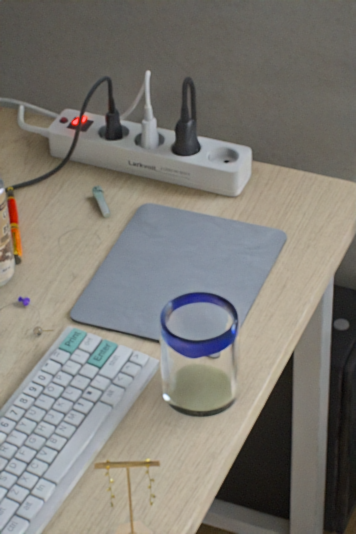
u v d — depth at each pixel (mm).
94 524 1486
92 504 1506
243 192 1895
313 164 2235
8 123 2032
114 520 1489
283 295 1741
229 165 1873
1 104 2412
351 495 2369
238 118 2239
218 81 2212
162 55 2224
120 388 1604
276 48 2136
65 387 1605
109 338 1694
